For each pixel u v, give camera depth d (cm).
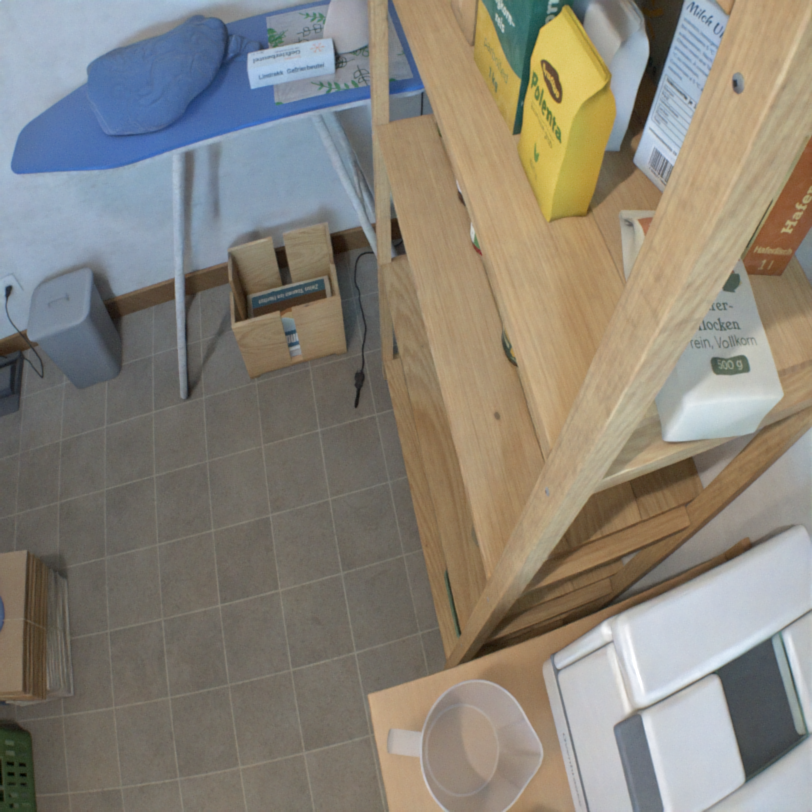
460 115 61.6
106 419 183.6
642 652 43.5
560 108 46.8
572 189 52.8
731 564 46.6
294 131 166.8
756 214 21.1
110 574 162.5
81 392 187.7
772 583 45.4
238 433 182.5
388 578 165.2
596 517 81.0
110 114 103.7
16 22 109.0
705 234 21.6
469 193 56.6
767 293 53.0
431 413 130.1
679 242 23.5
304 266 195.3
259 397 187.8
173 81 104.6
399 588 164.1
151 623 157.3
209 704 149.1
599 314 51.1
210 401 187.0
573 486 42.5
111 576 162.3
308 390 189.1
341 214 199.3
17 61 116.6
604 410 34.4
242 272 188.3
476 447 85.3
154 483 175.0
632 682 43.2
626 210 52.9
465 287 96.8
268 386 189.5
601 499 82.1
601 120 46.3
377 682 153.3
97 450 179.0
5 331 185.1
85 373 182.0
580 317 50.9
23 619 127.2
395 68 118.0
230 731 146.4
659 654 43.4
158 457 178.6
